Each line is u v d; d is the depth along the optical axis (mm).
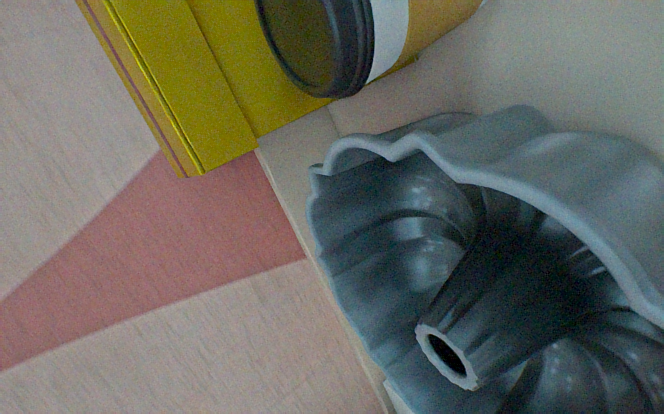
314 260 378
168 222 326
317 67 149
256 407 383
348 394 437
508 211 224
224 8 185
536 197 105
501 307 192
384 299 327
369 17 126
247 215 359
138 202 314
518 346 191
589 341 231
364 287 324
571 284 195
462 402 290
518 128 153
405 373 312
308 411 413
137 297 321
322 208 268
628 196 116
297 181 360
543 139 148
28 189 278
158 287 328
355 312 321
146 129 311
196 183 334
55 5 275
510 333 188
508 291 196
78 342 303
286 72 168
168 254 329
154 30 168
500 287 197
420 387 308
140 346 326
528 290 194
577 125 181
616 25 149
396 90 274
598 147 133
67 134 286
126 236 312
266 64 196
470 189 252
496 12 186
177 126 175
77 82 286
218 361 360
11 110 269
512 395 288
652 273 107
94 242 302
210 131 182
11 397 286
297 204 363
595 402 245
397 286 331
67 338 300
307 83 162
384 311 323
